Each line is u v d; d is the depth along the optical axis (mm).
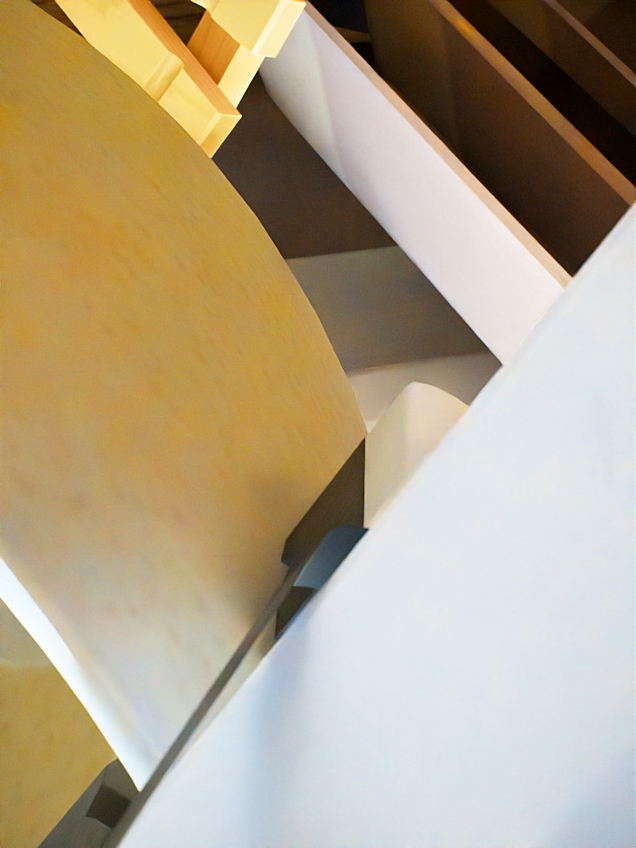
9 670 280
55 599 122
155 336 146
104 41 331
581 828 62
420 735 75
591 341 84
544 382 86
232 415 151
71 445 130
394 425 141
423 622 82
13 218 141
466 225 344
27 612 121
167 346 147
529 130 367
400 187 364
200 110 321
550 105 344
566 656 68
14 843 269
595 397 80
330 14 460
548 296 328
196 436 144
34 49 169
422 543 87
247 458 149
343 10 457
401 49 402
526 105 362
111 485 131
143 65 327
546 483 79
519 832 63
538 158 370
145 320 147
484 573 79
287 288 184
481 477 86
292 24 316
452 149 405
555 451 80
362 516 135
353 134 371
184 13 493
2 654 280
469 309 365
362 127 365
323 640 91
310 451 162
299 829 80
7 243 138
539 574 74
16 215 141
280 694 92
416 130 324
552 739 65
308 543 143
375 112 355
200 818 91
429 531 87
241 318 163
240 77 328
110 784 154
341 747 81
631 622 65
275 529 148
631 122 382
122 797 154
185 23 495
